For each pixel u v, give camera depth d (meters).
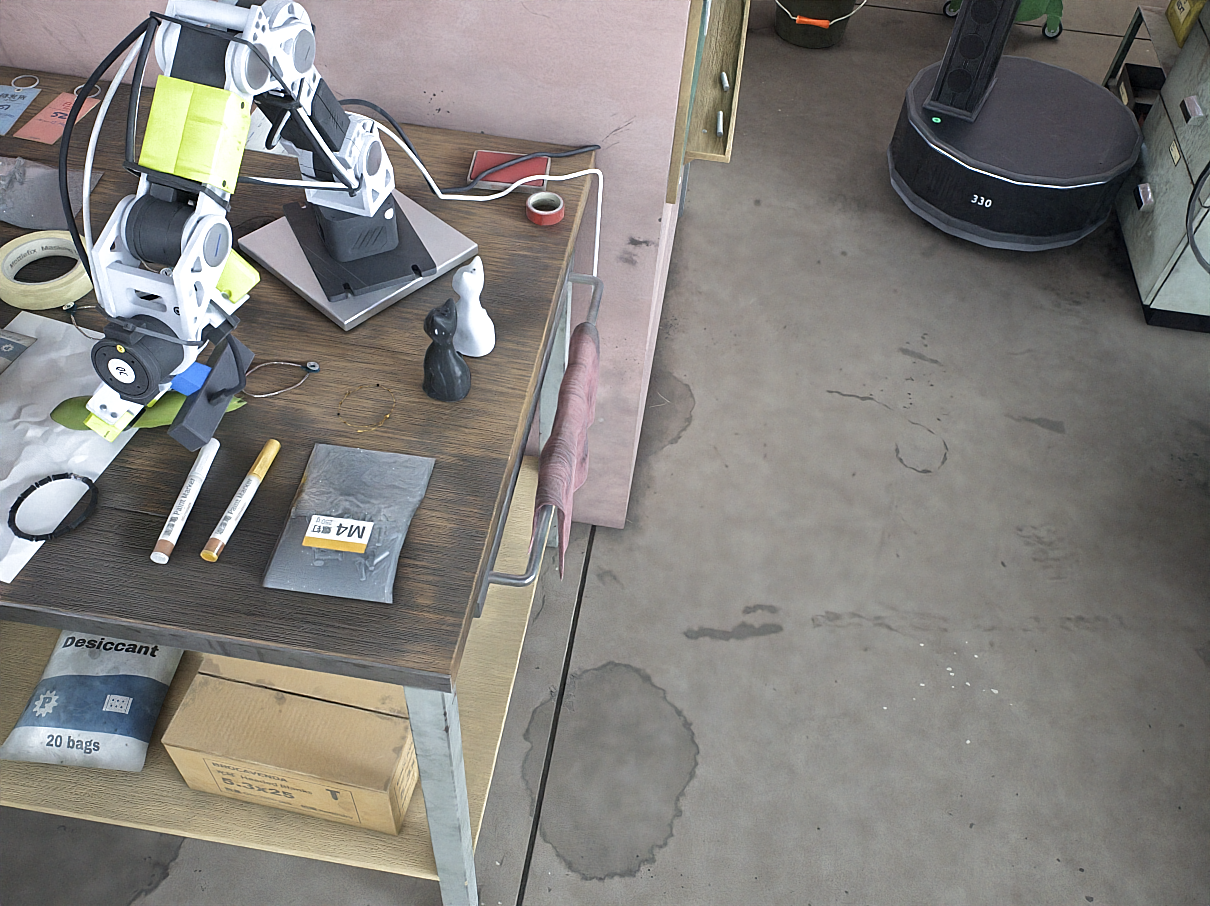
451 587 0.939
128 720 1.459
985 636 1.930
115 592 0.916
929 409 2.303
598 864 1.621
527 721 1.768
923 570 2.019
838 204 2.780
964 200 2.574
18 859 1.579
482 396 1.094
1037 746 1.793
